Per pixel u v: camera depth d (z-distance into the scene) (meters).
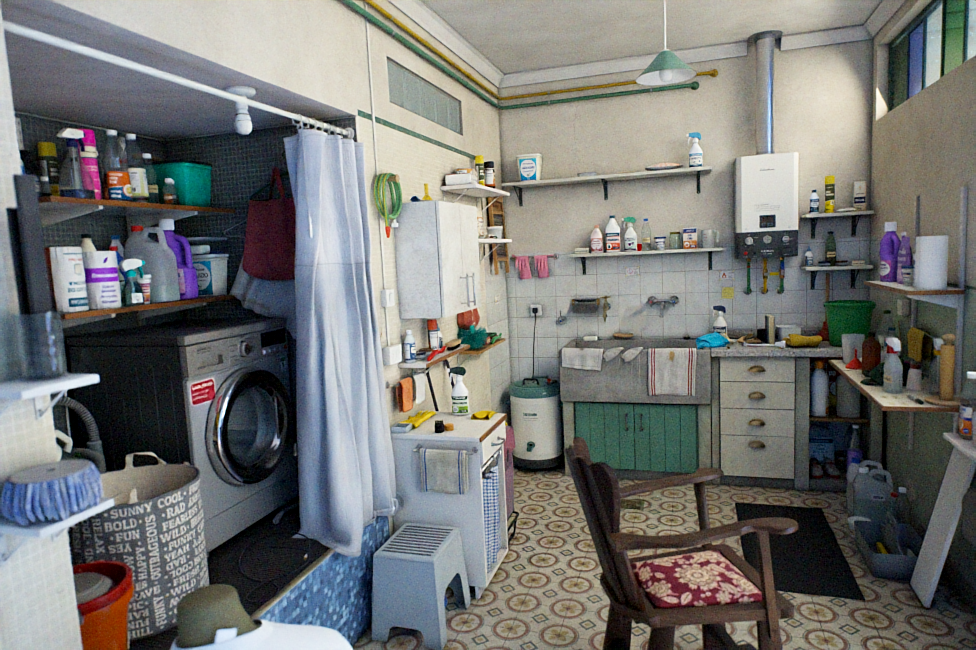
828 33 3.922
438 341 3.381
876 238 3.884
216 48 1.887
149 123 2.631
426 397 3.331
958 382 2.680
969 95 2.561
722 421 3.983
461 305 3.174
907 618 2.559
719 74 4.179
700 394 3.956
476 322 3.917
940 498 2.689
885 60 3.806
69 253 2.142
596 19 3.544
